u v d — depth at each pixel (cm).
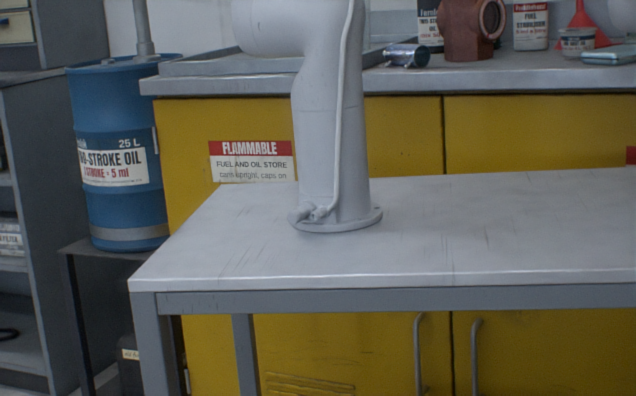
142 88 175.0
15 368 231.9
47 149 219.9
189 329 190.4
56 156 223.0
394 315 164.7
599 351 147.4
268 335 180.4
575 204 107.4
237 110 168.4
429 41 172.7
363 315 168.0
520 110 142.3
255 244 103.0
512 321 153.5
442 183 123.4
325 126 102.8
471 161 148.8
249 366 139.7
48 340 223.1
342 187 104.9
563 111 139.0
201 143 174.7
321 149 103.7
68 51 225.4
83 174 201.5
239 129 169.4
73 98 195.7
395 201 116.2
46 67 218.5
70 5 225.3
